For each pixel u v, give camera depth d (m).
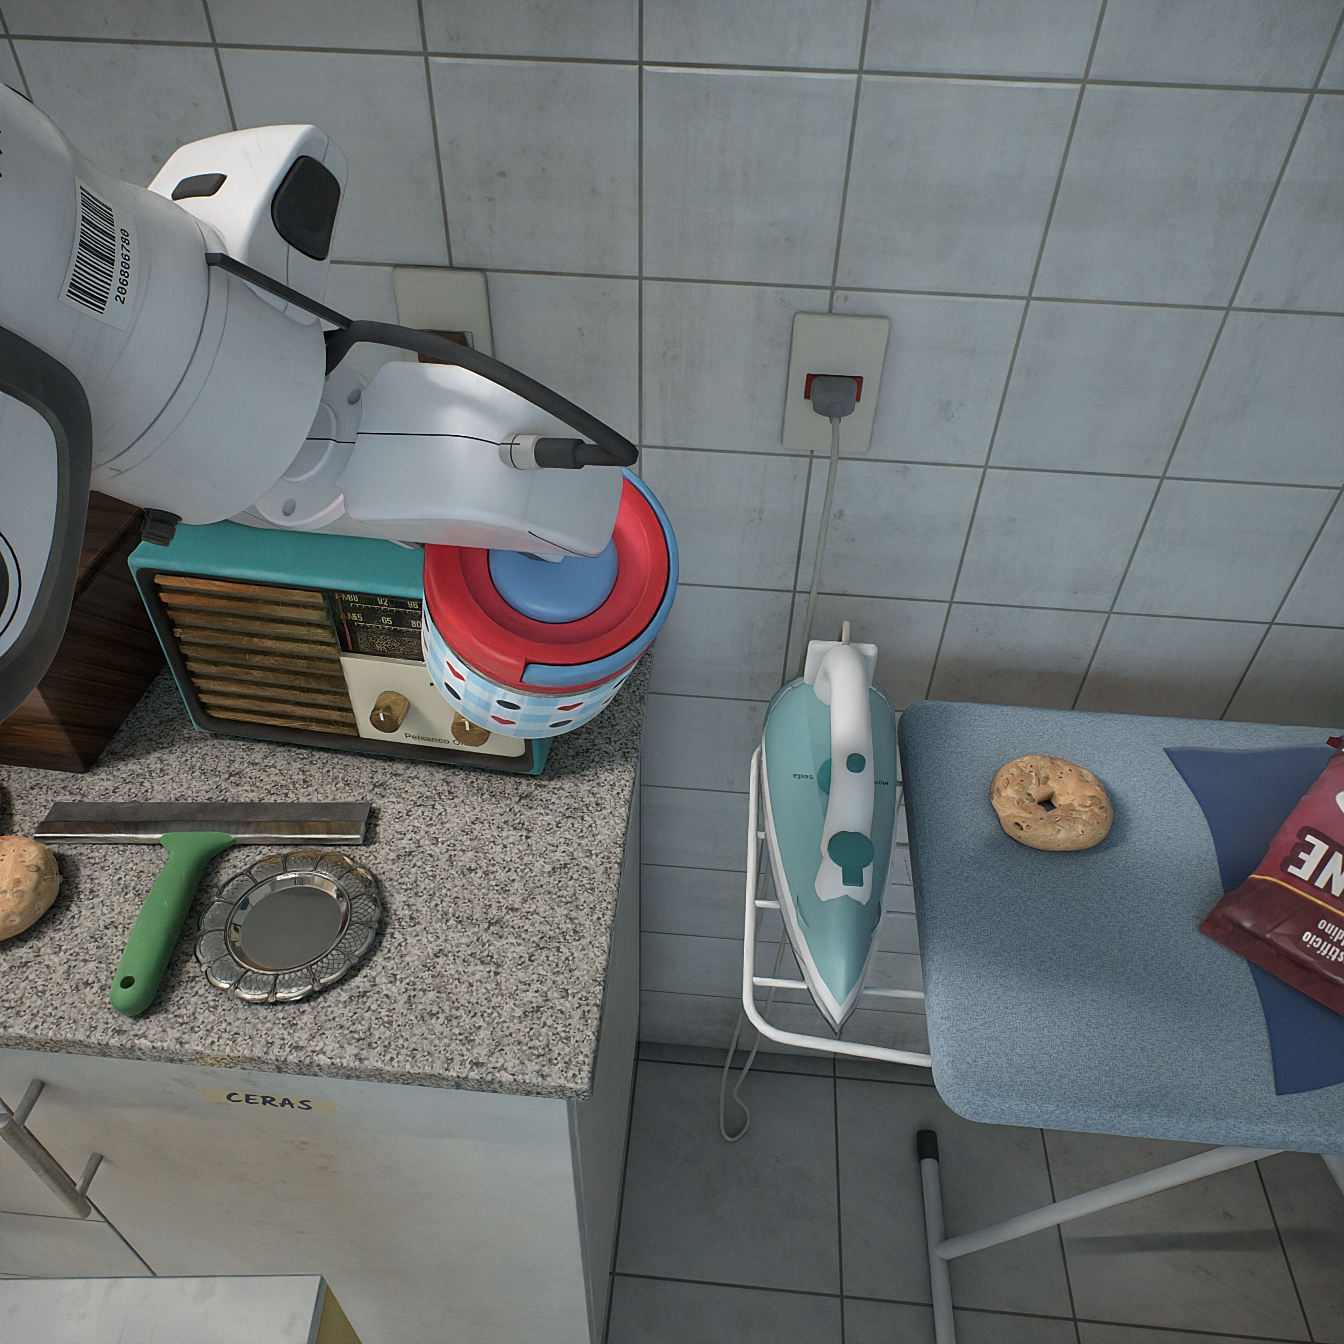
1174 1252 1.437
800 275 0.821
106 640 0.876
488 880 0.799
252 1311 0.654
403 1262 1.000
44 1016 0.712
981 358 0.853
